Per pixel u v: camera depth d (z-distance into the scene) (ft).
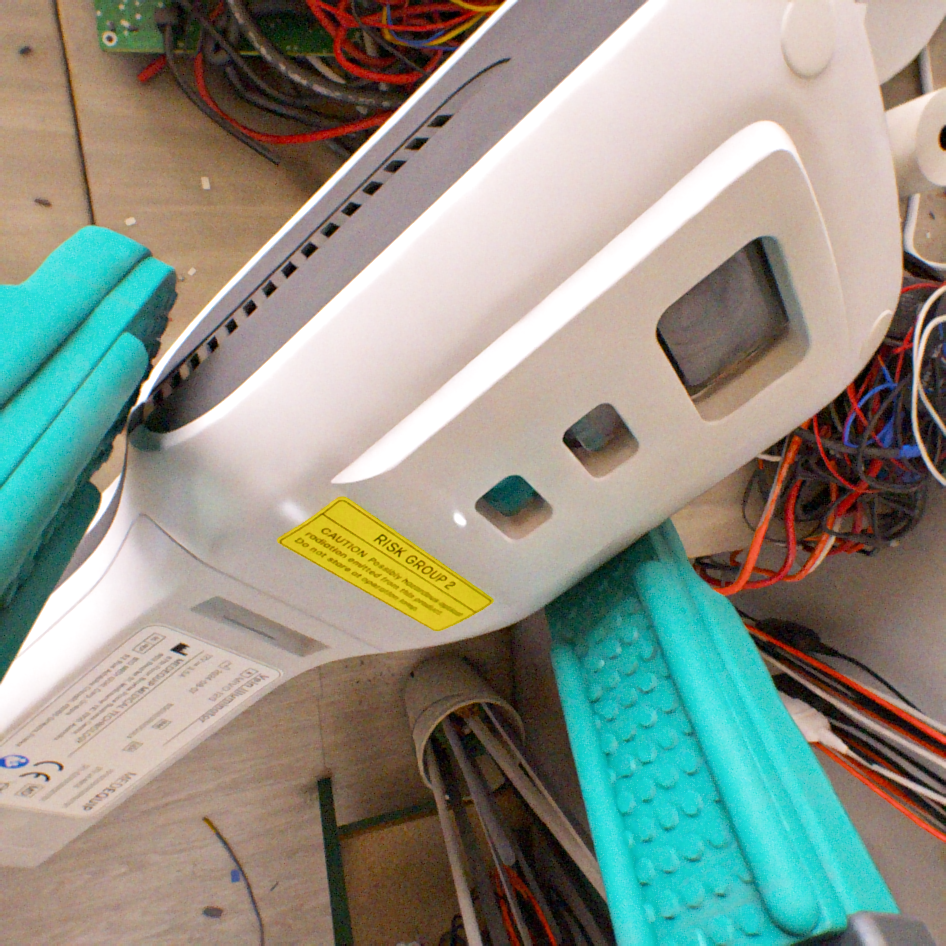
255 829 4.520
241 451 0.223
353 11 0.711
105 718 0.345
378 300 0.202
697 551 1.376
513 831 4.338
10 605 0.188
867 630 1.804
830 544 1.450
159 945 4.463
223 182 0.925
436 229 0.195
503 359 0.209
